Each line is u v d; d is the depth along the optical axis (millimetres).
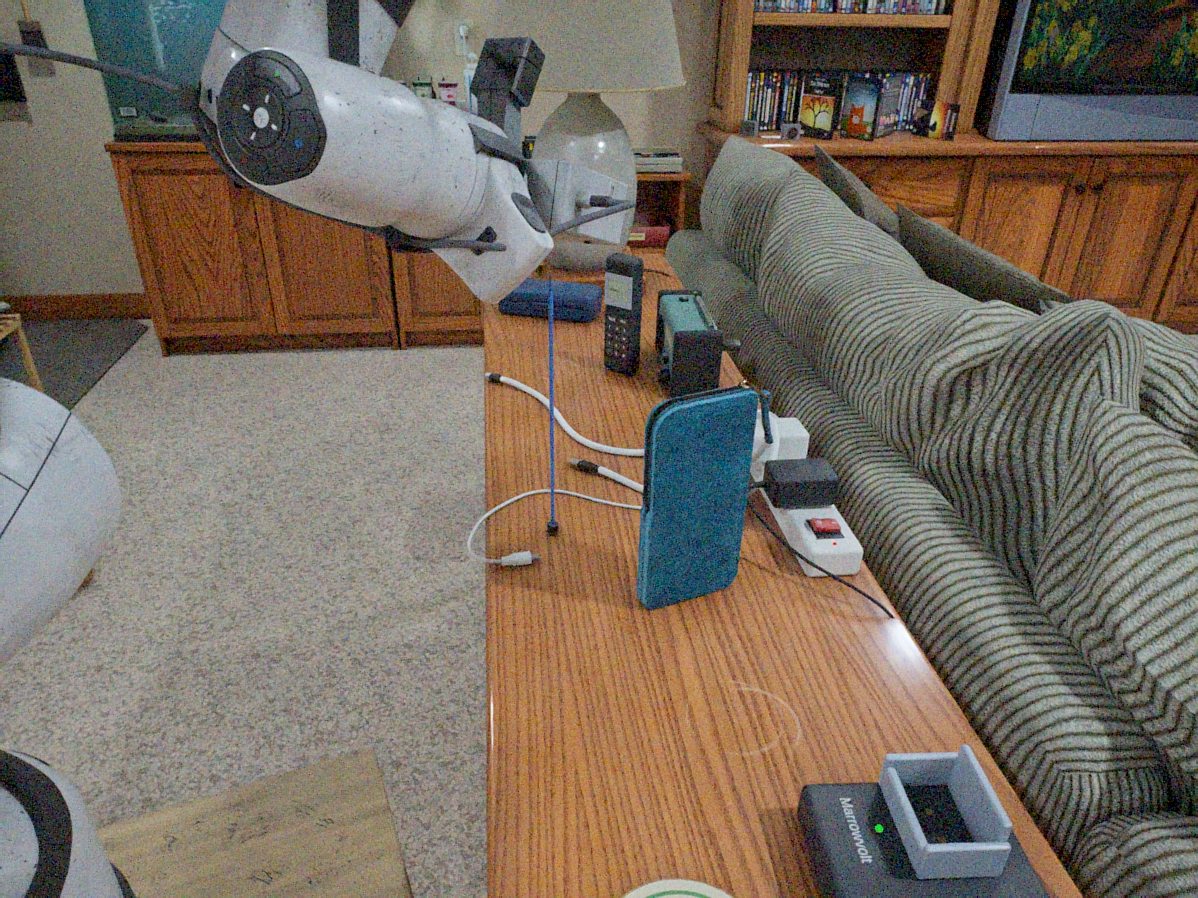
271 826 603
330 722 1540
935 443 969
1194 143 2921
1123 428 775
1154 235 3103
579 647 673
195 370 2895
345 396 2736
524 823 532
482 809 1385
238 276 2864
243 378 2844
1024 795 675
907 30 3106
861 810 509
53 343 3054
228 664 1665
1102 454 767
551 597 727
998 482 945
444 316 3024
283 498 2197
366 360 2995
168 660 1672
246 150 461
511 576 752
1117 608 682
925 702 628
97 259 3192
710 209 1801
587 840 522
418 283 2947
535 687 634
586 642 679
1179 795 671
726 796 552
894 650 676
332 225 2817
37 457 327
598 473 912
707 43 3066
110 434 2484
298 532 2064
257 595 1852
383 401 2708
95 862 370
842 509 1009
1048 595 767
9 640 312
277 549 2001
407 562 1965
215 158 533
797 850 519
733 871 506
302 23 495
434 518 2127
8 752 364
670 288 1467
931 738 598
